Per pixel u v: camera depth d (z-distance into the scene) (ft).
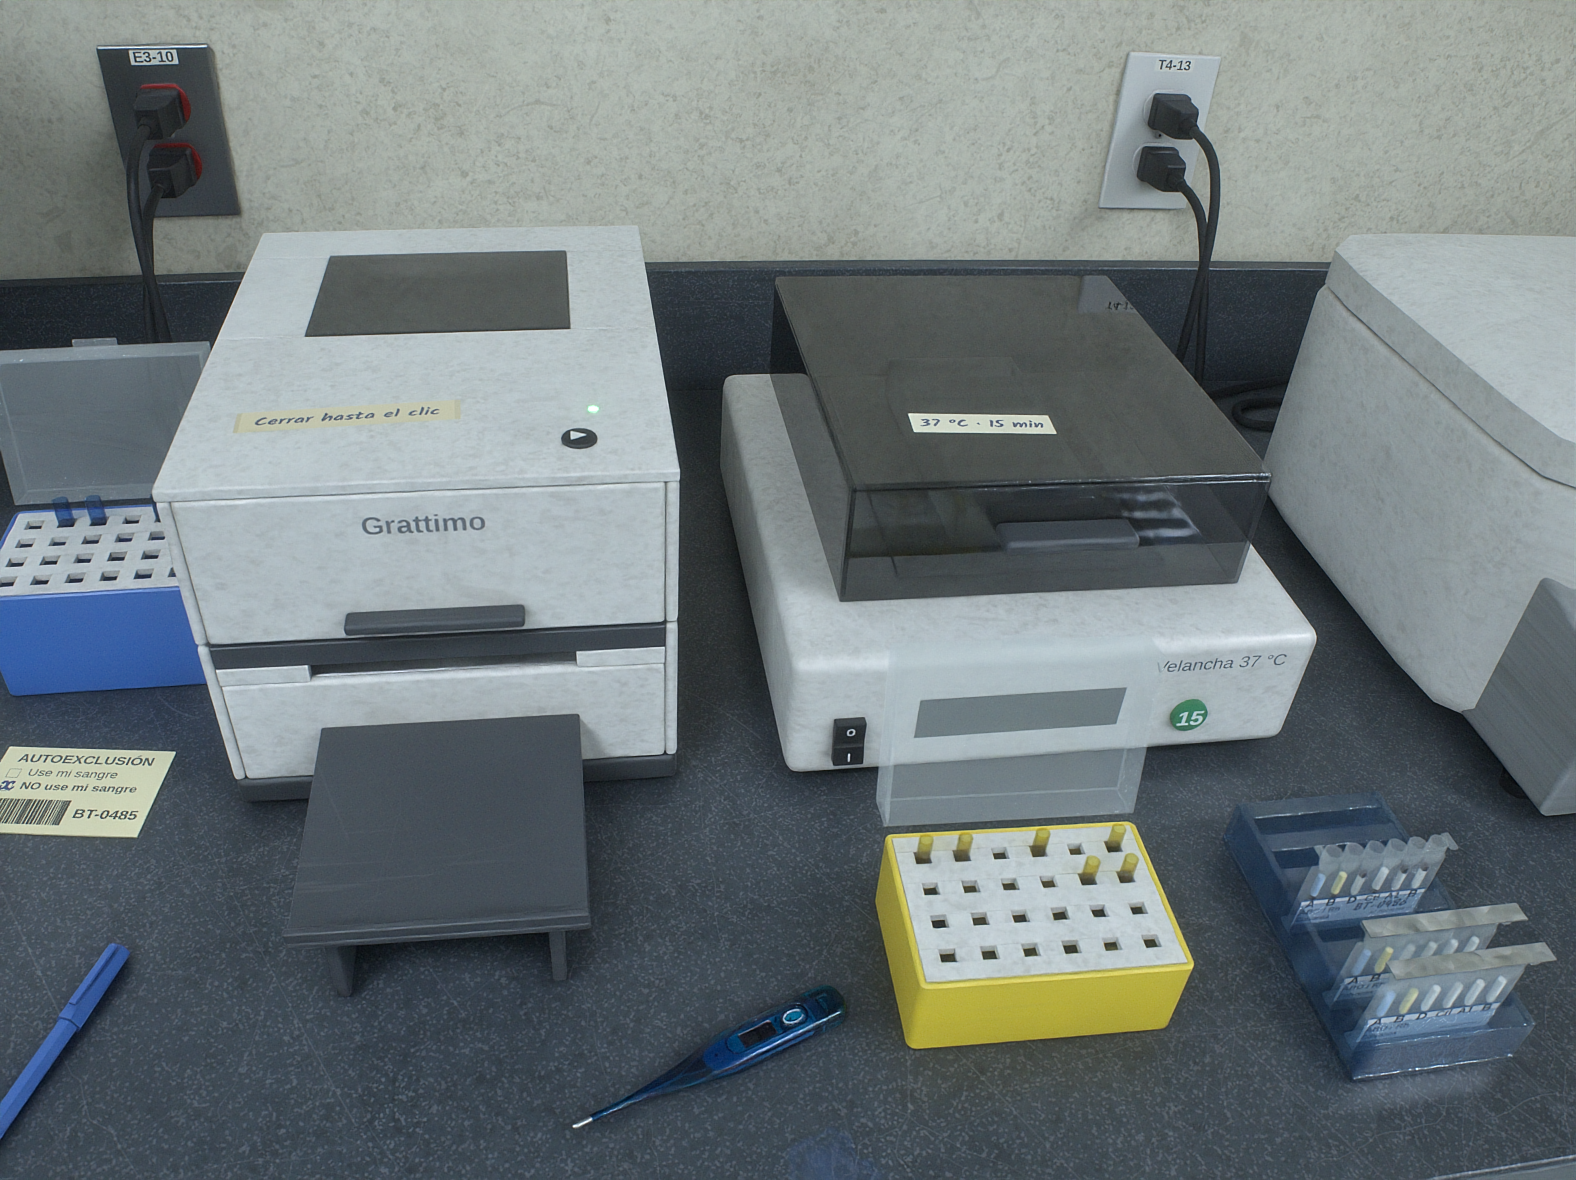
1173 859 2.111
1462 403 2.253
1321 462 2.701
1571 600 2.120
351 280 2.478
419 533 1.809
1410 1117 1.748
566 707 2.052
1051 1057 1.805
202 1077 1.707
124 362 3.009
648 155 2.949
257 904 1.943
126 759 2.160
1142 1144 1.703
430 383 1.970
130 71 2.648
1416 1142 1.717
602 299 2.235
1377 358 2.484
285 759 2.036
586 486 1.804
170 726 2.235
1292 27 2.962
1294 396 2.808
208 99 2.709
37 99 2.669
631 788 2.180
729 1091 1.740
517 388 1.970
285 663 1.917
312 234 2.412
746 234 3.105
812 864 2.068
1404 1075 1.801
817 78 2.893
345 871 1.780
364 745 1.976
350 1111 1.683
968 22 2.859
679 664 2.439
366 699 1.983
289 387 1.942
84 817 2.053
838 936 1.957
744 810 2.153
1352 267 2.564
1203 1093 1.768
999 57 2.918
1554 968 1.962
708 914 1.978
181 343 3.002
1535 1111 1.760
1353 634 2.619
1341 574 2.650
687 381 3.267
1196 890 2.060
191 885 1.963
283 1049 1.750
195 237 2.908
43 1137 1.623
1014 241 3.214
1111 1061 1.804
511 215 2.991
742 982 1.883
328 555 1.810
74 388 3.029
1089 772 2.264
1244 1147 1.704
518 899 1.759
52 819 2.045
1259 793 2.242
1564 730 2.122
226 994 1.813
